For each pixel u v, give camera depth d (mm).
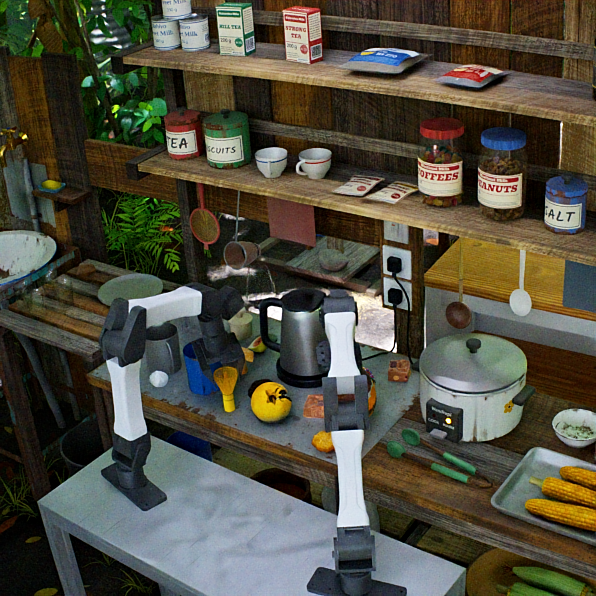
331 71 2202
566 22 2013
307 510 2215
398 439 2363
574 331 2697
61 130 3217
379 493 2285
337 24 2326
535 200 2243
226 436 2513
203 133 2748
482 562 2571
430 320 2926
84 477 2364
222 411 2511
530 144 2197
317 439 2359
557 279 2798
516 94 1983
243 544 2127
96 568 3153
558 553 2052
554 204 2051
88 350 2762
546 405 2440
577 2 1978
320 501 2941
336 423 1985
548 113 1890
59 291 3093
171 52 2468
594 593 2508
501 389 2252
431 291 2876
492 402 2243
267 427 2439
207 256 5131
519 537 2057
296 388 2582
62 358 3768
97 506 2265
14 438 3819
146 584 3079
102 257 3387
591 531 2020
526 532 2042
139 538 2160
